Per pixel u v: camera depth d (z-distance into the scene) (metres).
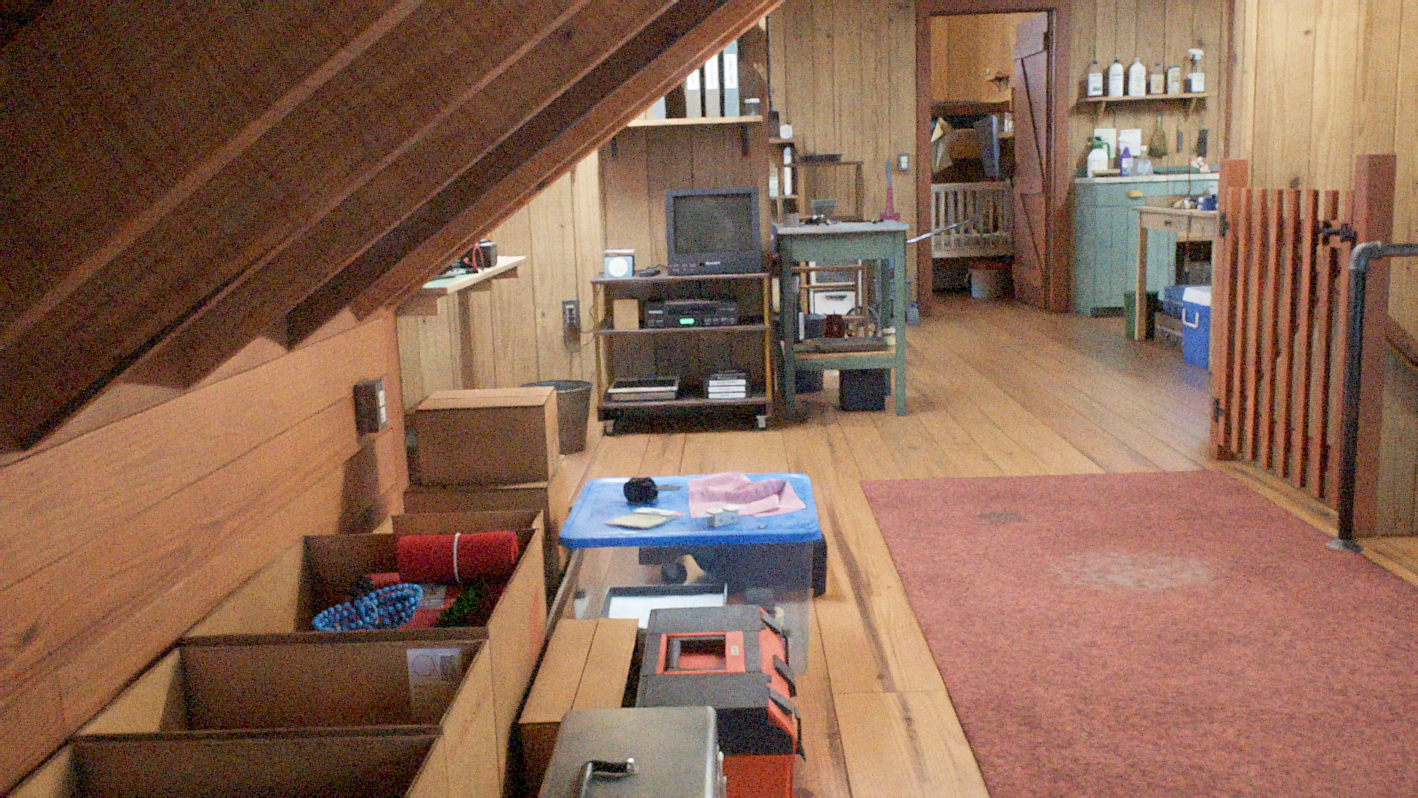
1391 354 4.178
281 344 2.394
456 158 1.903
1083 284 8.347
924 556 3.239
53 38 0.971
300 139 1.442
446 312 5.309
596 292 4.831
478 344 5.330
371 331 2.986
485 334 5.322
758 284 5.265
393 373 3.162
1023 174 9.133
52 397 1.499
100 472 1.704
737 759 1.891
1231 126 4.141
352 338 2.837
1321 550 3.170
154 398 1.867
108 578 1.716
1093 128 8.400
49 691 1.562
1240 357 3.958
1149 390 5.516
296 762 1.461
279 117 1.013
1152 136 8.368
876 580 3.081
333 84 1.430
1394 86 4.030
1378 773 2.018
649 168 5.191
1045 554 3.219
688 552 2.998
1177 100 8.329
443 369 5.352
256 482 2.249
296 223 1.458
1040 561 3.163
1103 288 8.086
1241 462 4.145
